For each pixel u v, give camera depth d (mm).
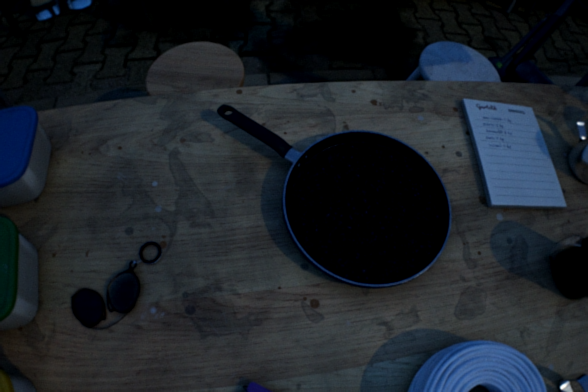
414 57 1813
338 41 1786
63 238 442
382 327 444
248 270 457
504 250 511
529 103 659
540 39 1284
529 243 521
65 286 415
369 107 598
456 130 600
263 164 527
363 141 549
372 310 452
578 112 673
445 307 464
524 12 2155
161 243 458
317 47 1750
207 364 401
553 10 2302
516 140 594
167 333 410
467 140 593
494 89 661
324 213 494
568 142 628
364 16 1912
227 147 533
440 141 585
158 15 1755
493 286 484
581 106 684
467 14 2068
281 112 572
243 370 403
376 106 601
